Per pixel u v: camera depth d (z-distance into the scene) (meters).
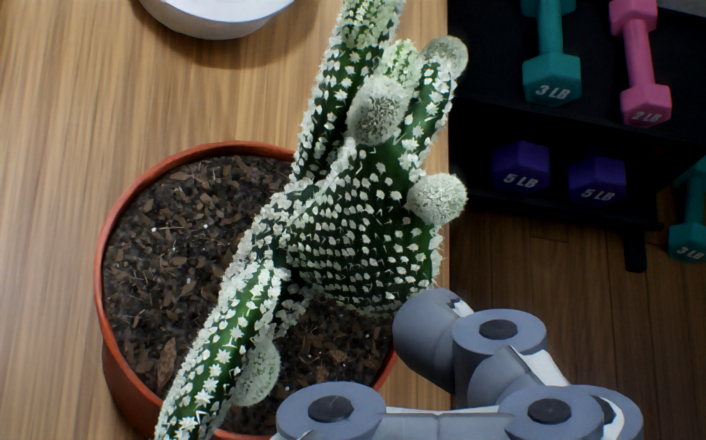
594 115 1.218
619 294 1.488
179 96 0.538
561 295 1.459
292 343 0.409
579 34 1.259
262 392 0.359
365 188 0.291
